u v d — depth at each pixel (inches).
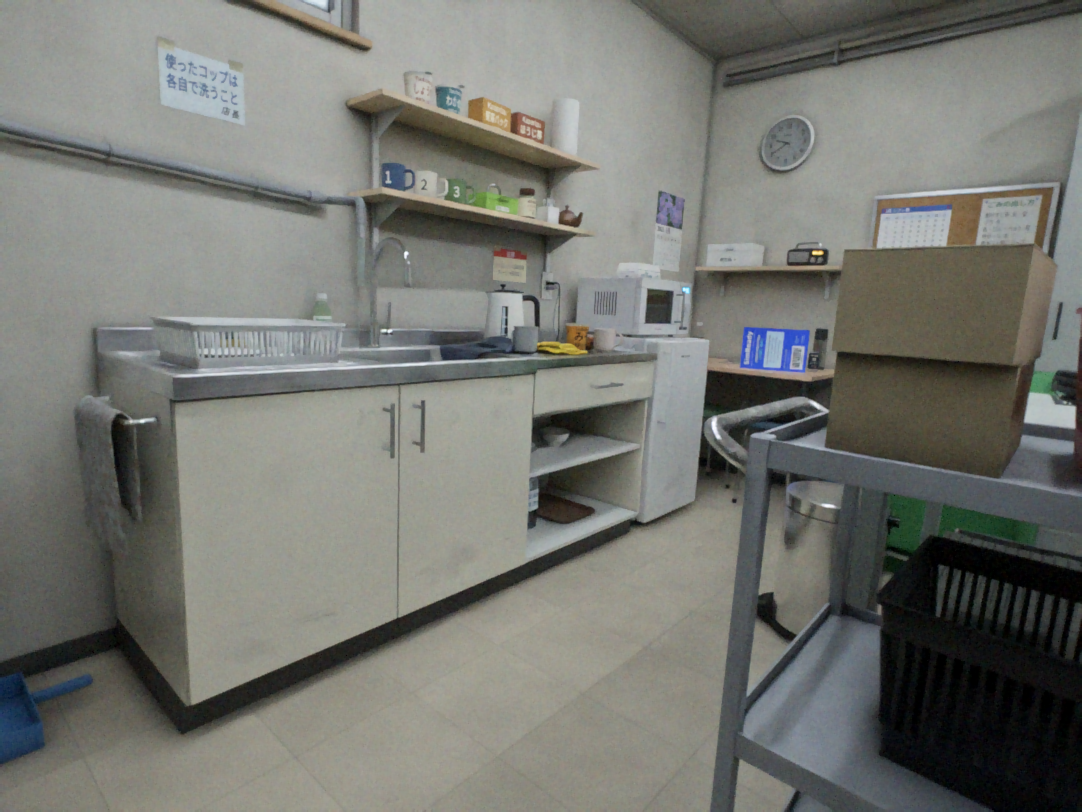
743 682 26.34
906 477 21.29
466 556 71.41
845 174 123.95
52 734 51.04
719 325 145.15
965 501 20.20
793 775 25.07
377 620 62.82
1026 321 22.45
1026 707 30.24
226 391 47.66
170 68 59.91
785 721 28.59
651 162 126.25
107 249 58.25
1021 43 103.91
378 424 59.38
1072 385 36.10
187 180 62.50
